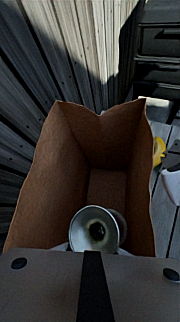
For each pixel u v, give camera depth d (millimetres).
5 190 389
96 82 693
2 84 285
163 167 314
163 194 442
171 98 868
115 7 613
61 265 55
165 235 395
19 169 410
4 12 246
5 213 421
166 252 378
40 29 321
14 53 285
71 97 536
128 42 946
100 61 655
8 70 286
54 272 50
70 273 50
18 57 295
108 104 1034
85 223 112
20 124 359
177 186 196
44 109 421
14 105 325
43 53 356
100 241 106
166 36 603
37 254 63
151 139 159
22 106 347
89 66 579
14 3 256
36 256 61
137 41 1156
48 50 362
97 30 541
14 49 282
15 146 368
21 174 447
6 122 337
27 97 351
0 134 318
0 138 321
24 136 404
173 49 637
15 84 310
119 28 733
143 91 908
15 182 413
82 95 608
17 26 273
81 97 608
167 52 658
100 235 131
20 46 292
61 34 392
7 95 302
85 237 108
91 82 645
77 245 102
